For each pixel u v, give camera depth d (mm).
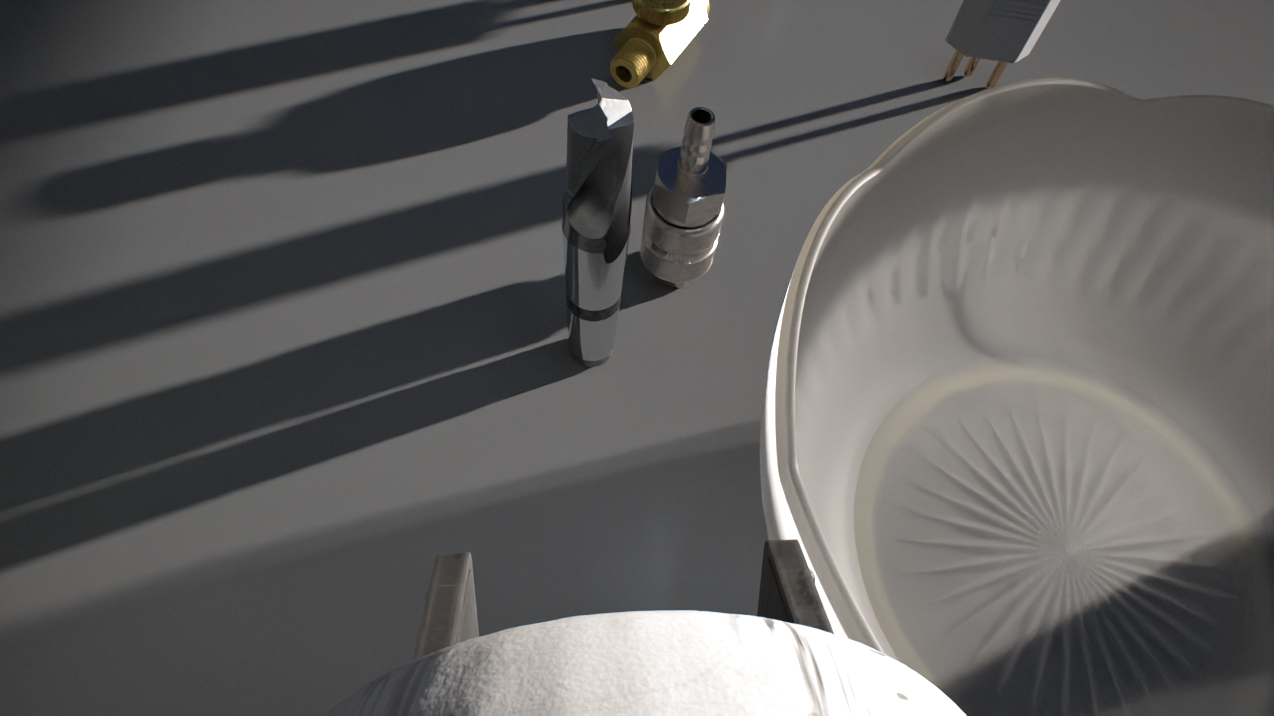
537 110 319
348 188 291
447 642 89
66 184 280
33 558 219
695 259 266
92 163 286
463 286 275
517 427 251
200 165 290
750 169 314
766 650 71
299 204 285
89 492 229
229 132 299
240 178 289
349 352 259
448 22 339
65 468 232
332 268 274
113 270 265
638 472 248
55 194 278
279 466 238
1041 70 360
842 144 325
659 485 246
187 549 224
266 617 217
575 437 252
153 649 210
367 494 236
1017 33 318
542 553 233
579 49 338
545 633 72
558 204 296
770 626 75
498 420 252
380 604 222
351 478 238
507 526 236
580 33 343
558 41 339
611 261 214
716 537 240
